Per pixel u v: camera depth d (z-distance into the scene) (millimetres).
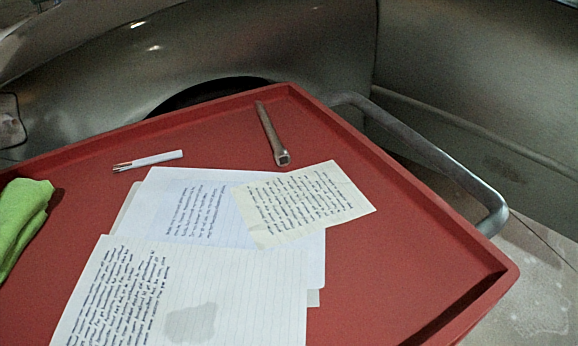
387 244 305
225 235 311
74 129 749
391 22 960
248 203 341
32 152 741
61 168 390
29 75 709
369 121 1234
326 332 240
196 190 356
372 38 1000
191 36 774
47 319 232
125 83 746
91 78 716
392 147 1249
